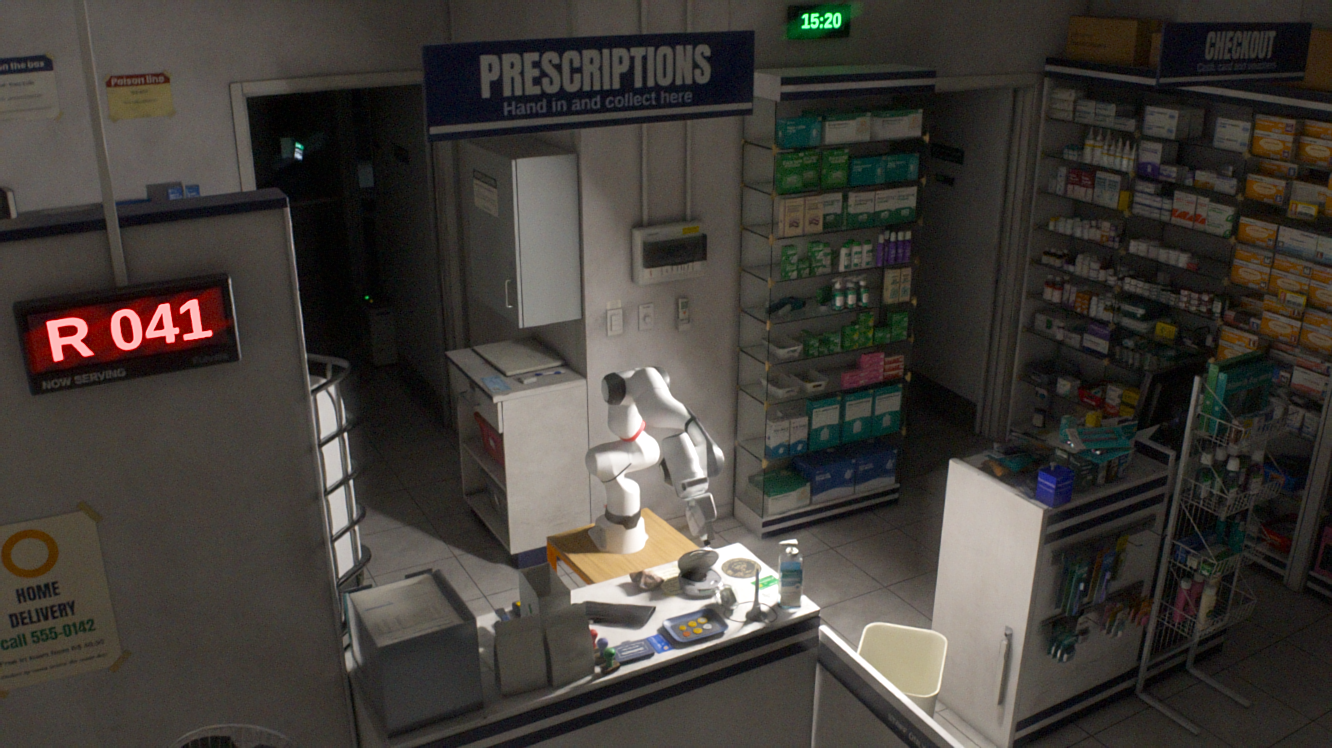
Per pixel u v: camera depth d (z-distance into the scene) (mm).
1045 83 5783
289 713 2856
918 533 5525
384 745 2673
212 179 5528
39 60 4970
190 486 2545
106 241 2293
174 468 2514
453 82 2266
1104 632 4048
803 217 4988
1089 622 3922
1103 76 5439
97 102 2180
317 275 9165
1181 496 3940
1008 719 3935
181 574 2599
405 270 6950
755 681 3212
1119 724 4118
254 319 2500
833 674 3258
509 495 5040
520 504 5084
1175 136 5198
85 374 2284
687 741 3155
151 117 5294
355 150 8681
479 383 4992
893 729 3017
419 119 6154
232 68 5408
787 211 4934
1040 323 6229
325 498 4305
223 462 2567
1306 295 4735
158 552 2555
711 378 5383
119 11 5075
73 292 2291
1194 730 4041
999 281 6302
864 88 4858
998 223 6186
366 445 6513
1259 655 4507
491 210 4892
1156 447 3951
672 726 3107
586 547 3805
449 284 6337
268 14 5410
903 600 4953
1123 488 3815
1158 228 5701
